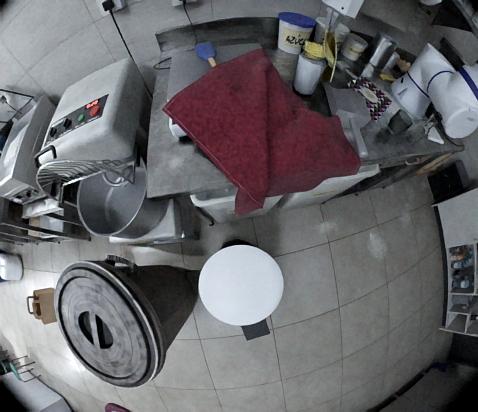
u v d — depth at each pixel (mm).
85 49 409
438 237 1139
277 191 514
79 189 588
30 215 513
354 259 1147
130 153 506
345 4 179
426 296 968
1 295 811
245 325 546
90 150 415
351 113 380
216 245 1201
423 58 284
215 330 1022
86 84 441
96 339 378
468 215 721
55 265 1103
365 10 348
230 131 382
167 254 1180
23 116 401
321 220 1241
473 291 506
